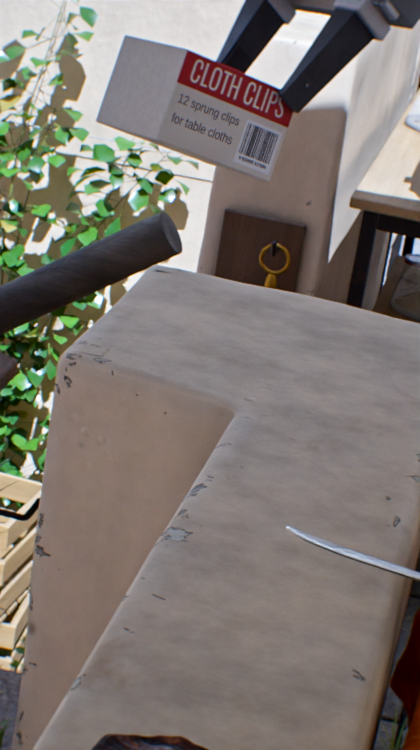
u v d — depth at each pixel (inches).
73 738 34.95
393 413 56.07
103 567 57.80
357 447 52.69
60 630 59.11
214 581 42.67
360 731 37.22
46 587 58.88
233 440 51.66
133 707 36.46
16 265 169.40
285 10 47.96
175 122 43.33
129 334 59.13
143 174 169.49
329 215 112.18
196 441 55.37
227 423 54.75
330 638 40.83
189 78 43.21
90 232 167.36
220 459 50.12
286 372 58.11
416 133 135.67
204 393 55.18
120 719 35.92
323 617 41.80
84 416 56.63
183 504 47.06
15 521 164.18
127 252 73.55
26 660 60.11
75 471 57.27
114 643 38.97
